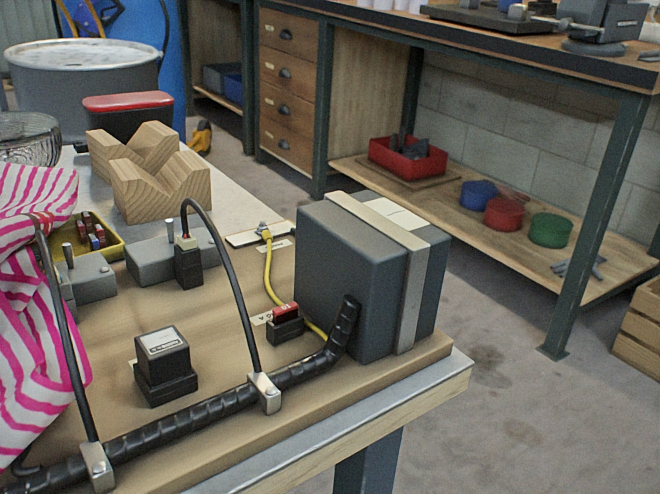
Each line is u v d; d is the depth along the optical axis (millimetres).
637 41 1682
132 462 303
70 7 2379
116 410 334
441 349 407
